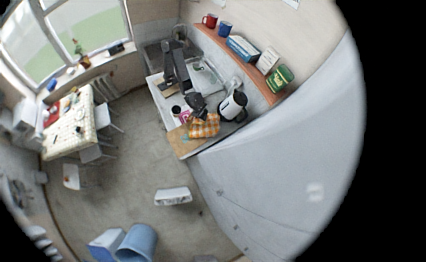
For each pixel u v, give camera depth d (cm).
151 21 101.5
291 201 8.6
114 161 139.3
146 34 113.9
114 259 31.9
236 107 64.2
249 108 72.5
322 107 5.1
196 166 86.7
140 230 81.5
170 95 88.1
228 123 78.8
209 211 109.2
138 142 153.9
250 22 42.7
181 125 76.9
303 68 26.1
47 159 68.5
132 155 145.1
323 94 5.2
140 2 77.3
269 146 15.4
